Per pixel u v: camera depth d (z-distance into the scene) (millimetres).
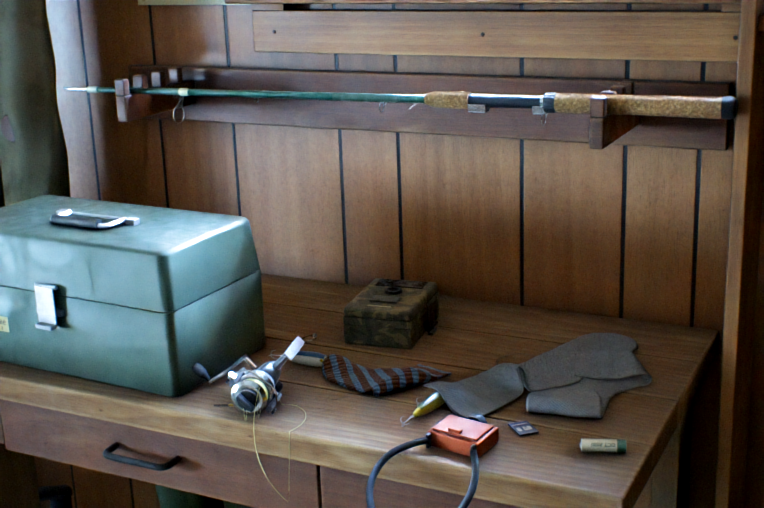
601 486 1157
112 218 1515
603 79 1540
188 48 1860
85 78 1976
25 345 1516
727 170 1516
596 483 1163
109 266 1408
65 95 2007
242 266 1501
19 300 1498
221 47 1830
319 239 1844
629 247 1607
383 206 1773
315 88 1743
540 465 1205
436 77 1646
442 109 1655
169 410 1382
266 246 1897
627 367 1426
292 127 1810
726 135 1481
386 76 1682
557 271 1668
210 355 1456
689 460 1631
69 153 2040
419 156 1720
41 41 1764
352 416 1342
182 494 1777
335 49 1707
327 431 1304
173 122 1915
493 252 1707
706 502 1659
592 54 1530
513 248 1690
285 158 1832
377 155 1753
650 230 1586
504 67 1620
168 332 1384
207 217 1522
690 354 1492
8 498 1648
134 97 1709
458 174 1698
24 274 1483
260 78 1784
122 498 2221
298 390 1422
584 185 1613
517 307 1695
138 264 1384
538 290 1690
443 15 1613
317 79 1737
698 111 1328
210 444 1406
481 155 1673
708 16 1448
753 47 1312
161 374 1407
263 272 1914
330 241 1835
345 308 1557
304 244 1860
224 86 1819
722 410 1448
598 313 1656
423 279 1775
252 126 1844
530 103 1423
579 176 1613
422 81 1658
